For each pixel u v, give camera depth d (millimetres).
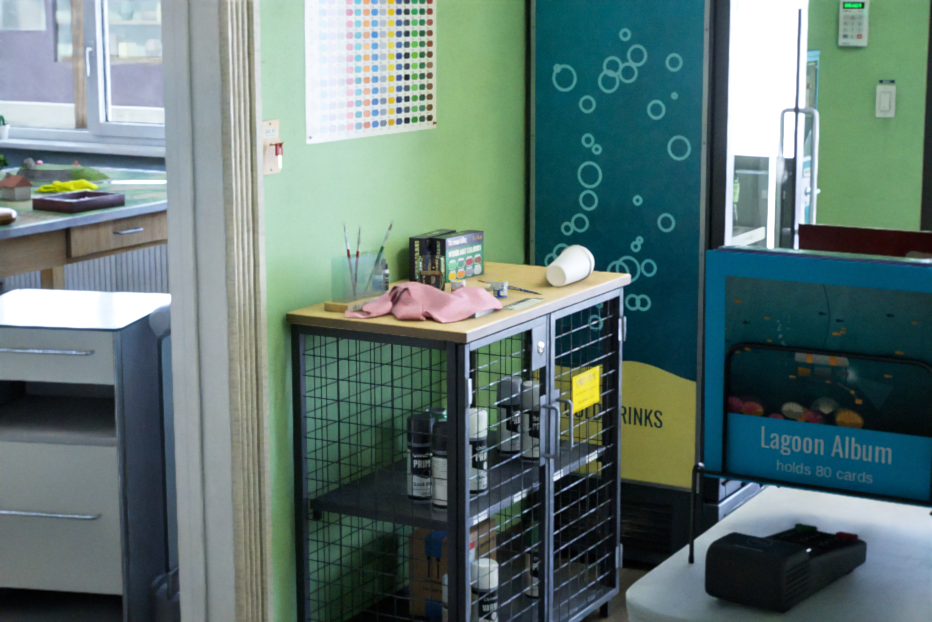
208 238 3884
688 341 4886
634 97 4848
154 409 4414
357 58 4257
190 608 4082
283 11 3981
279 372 4091
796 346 1672
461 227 4775
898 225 6493
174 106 3872
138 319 4247
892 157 6464
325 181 4187
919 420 1628
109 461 4214
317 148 4146
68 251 5872
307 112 4094
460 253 4483
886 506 1938
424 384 4676
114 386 4173
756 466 1717
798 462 1695
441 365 4746
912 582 1697
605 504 4620
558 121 4972
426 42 4529
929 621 1595
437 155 4631
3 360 4219
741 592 1619
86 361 4179
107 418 4392
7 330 4203
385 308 4033
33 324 4171
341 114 4218
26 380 4217
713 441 1734
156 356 4415
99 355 4170
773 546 1627
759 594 1608
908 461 1641
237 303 3892
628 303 4956
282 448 4129
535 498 5205
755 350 1693
